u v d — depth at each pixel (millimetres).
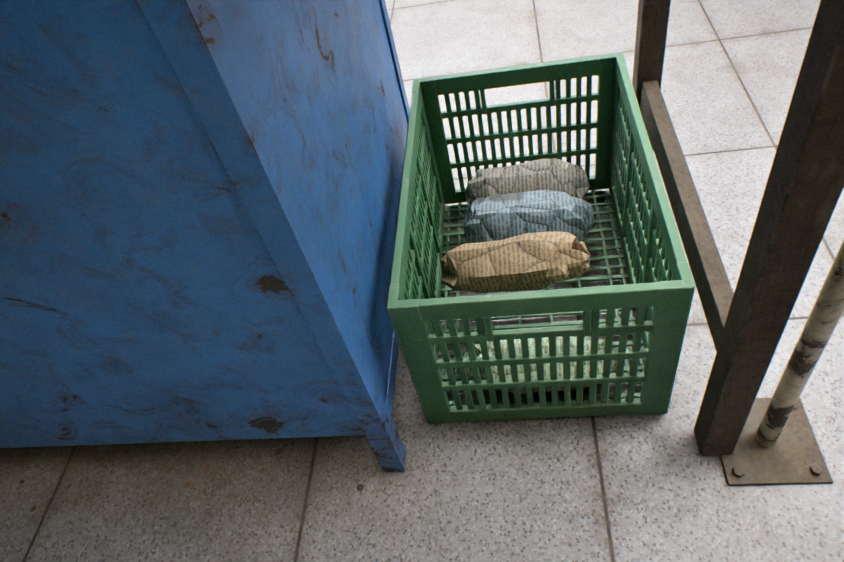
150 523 890
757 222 550
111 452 981
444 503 836
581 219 1027
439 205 1171
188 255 561
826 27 404
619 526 778
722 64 1381
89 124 458
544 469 843
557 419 888
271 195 497
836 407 830
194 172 488
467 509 825
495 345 763
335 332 632
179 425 812
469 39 1646
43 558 882
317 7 657
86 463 975
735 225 1068
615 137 1054
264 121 495
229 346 668
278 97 528
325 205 631
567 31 1587
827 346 891
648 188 805
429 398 856
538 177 1078
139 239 549
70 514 921
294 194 547
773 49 1385
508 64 1532
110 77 428
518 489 831
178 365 702
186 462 946
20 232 550
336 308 626
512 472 848
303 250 547
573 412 867
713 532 755
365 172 804
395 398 957
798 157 460
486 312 709
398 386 971
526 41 1589
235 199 507
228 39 443
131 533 884
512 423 896
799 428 815
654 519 777
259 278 580
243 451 941
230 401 757
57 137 469
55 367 718
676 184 863
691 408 864
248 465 924
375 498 857
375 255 821
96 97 441
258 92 488
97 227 540
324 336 638
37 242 558
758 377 673
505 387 829
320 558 816
